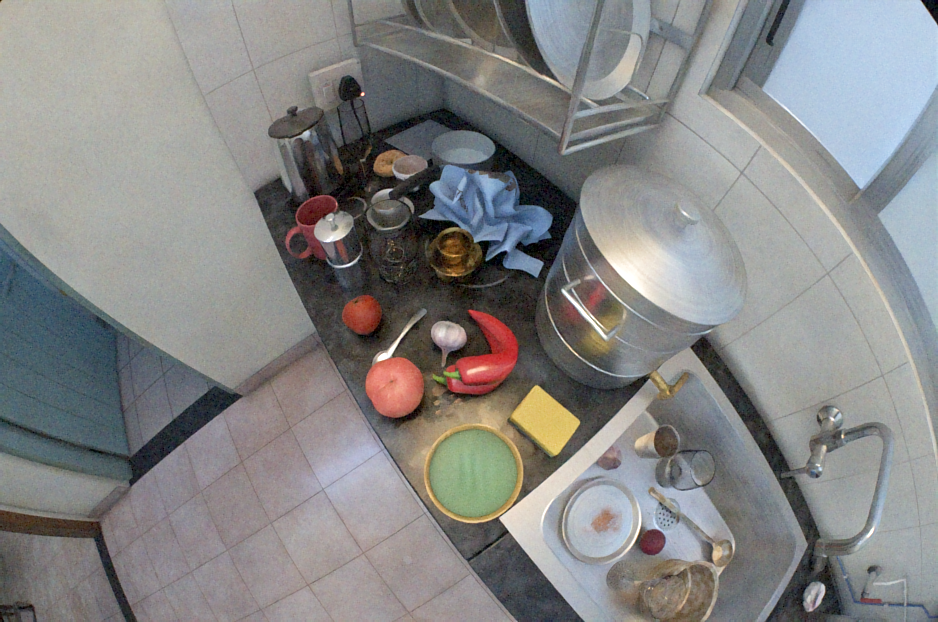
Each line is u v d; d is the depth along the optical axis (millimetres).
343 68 531
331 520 1127
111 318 590
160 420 1220
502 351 464
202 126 449
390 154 681
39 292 692
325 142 523
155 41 224
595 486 622
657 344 329
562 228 632
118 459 1031
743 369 486
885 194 129
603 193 322
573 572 551
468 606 1014
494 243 561
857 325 230
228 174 588
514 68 417
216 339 954
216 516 1077
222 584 951
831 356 291
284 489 1161
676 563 504
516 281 575
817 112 183
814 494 373
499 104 349
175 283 683
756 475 448
